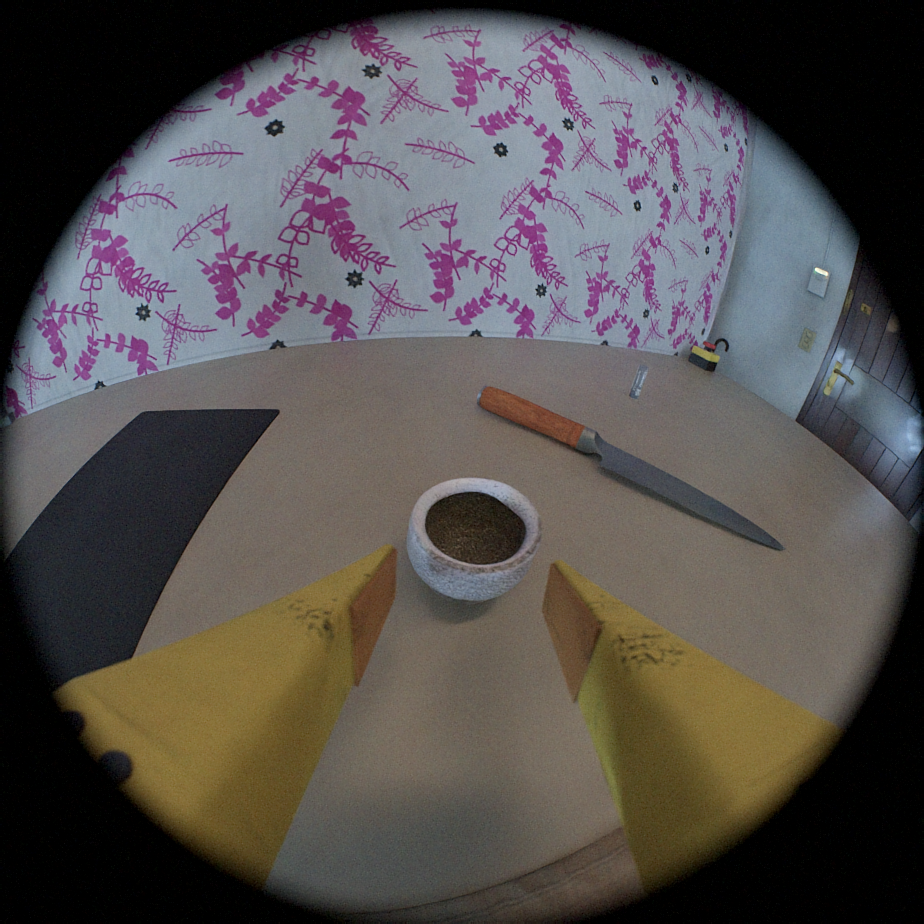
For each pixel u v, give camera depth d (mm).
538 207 432
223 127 190
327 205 331
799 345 1044
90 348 267
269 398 297
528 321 574
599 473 252
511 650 132
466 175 365
